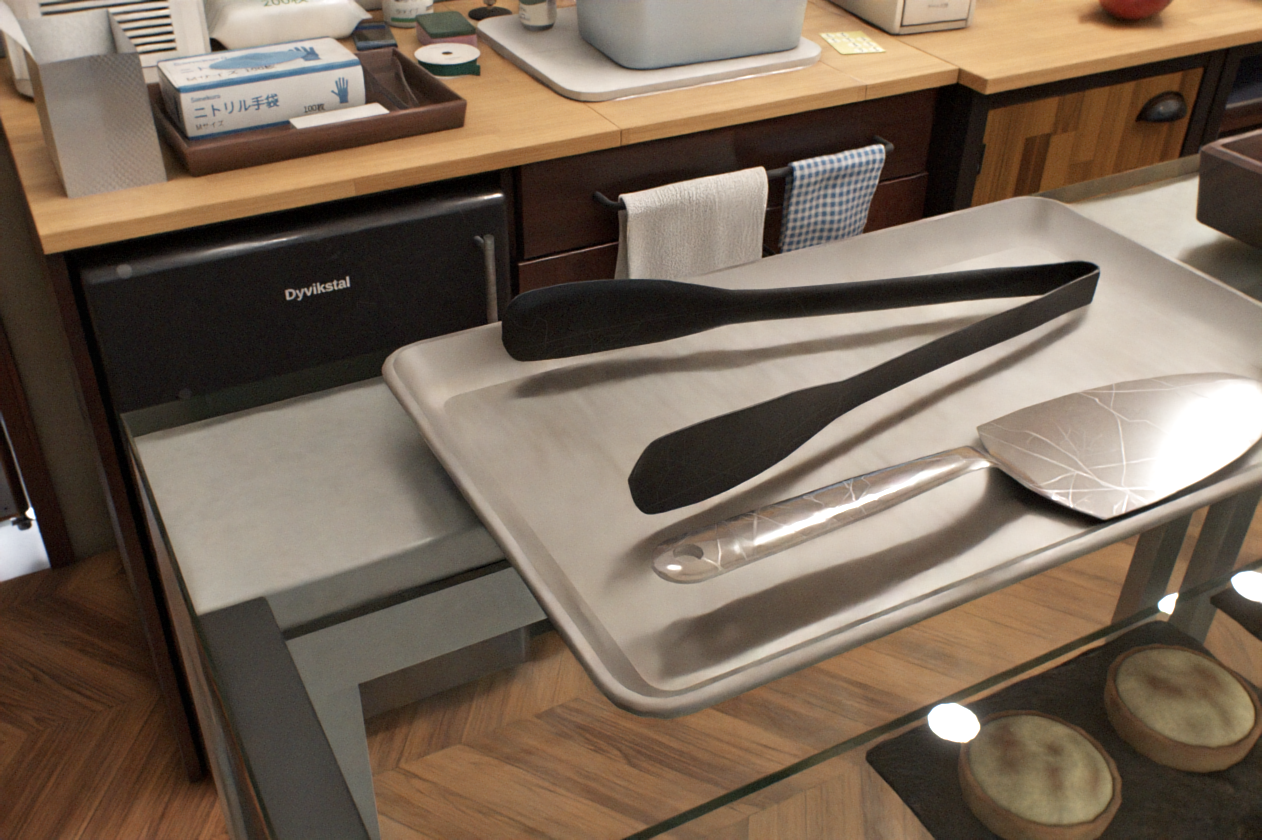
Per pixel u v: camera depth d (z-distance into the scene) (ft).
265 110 4.654
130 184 4.267
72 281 4.857
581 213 4.956
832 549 1.188
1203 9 6.270
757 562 1.171
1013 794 1.788
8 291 5.952
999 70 5.435
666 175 5.059
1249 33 6.007
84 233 4.025
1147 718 1.920
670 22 5.127
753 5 5.249
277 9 5.447
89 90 4.076
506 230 4.752
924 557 1.180
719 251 5.136
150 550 4.820
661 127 4.880
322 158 4.513
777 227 5.486
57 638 6.365
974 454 1.210
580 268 5.089
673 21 5.130
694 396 1.408
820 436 1.345
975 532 1.212
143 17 5.023
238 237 4.319
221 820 5.446
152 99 4.830
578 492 1.257
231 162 4.385
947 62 5.533
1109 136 6.046
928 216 5.963
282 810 0.972
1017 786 1.796
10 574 6.768
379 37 5.618
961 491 1.267
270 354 4.536
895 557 1.179
